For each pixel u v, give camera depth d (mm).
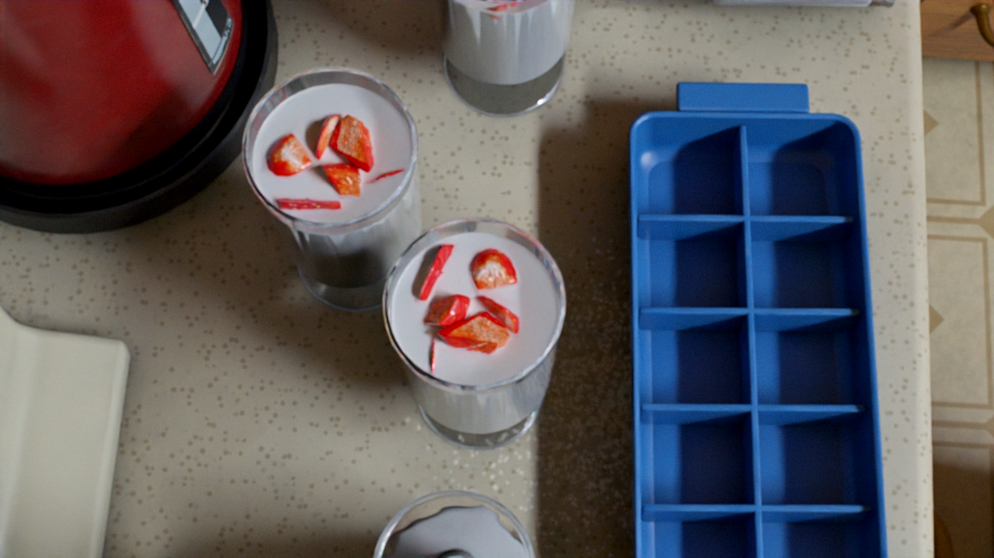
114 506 686
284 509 686
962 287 1682
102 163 689
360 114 629
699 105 709
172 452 694
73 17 600
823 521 675
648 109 748
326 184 619
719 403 696
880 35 761
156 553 679
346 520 684
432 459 693
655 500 682
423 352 596
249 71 736
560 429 697
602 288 719
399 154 623
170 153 710
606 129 745
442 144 742
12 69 612
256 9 745
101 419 677
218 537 682
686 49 758
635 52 758
